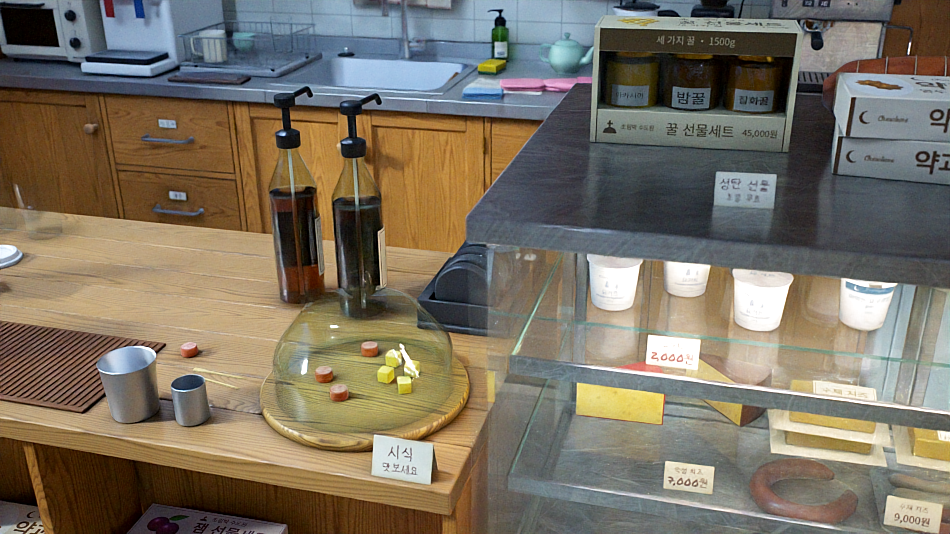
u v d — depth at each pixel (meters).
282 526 1.415
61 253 1.769
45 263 1.726
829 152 1.171
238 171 2.925
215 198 2.988
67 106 3.015
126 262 1.727
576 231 0.944
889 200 1.006
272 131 2.846
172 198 3.032
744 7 2.896
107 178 3.072
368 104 2.687
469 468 1.171
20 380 1.326
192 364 1.374
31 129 3.089
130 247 1.794
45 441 1.242
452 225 2.805
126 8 2.992
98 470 1.435
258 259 1.735
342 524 1.461
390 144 2.756
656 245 0.926
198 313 1.529
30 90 3.019
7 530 1.528
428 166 2.750
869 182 1.062
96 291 1.611
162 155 2.978
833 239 0.905
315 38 3.170
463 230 2.802
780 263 0.899
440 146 2.715
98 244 1.809
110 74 2.978
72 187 3.137
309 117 2.784
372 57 3.186
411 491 1.104
